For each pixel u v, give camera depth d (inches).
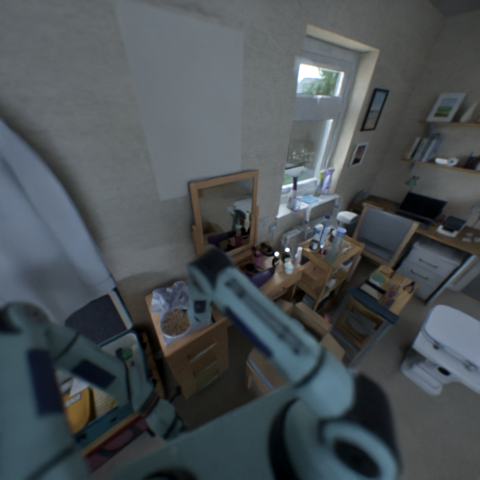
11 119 21.42
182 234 42.42
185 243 44.11
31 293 23.42
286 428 16.17
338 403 12.42
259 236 59.91
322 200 66.77
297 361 13.48
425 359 49.27
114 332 40.49
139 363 41.25
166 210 37.49
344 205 87.30
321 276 58.56
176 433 21.33
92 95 24.21
